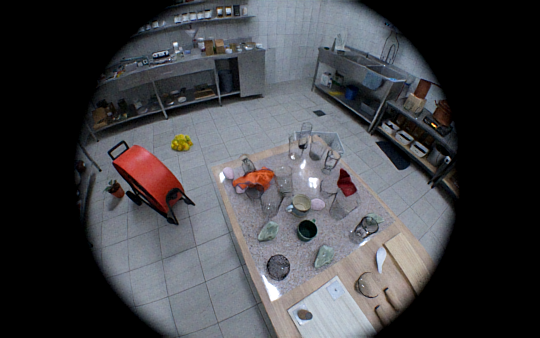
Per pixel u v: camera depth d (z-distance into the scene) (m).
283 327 0.545
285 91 3.644
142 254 1.448
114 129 2.703
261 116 2.967
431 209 1.819
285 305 0.593
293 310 0.568
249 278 1.379
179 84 3.058
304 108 3.188
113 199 1.807
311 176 0.999
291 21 3.069
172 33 2.414
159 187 1.278
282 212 0.844
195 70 2.500
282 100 3.369
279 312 0.577
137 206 1.769
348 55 2.762
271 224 0.759
